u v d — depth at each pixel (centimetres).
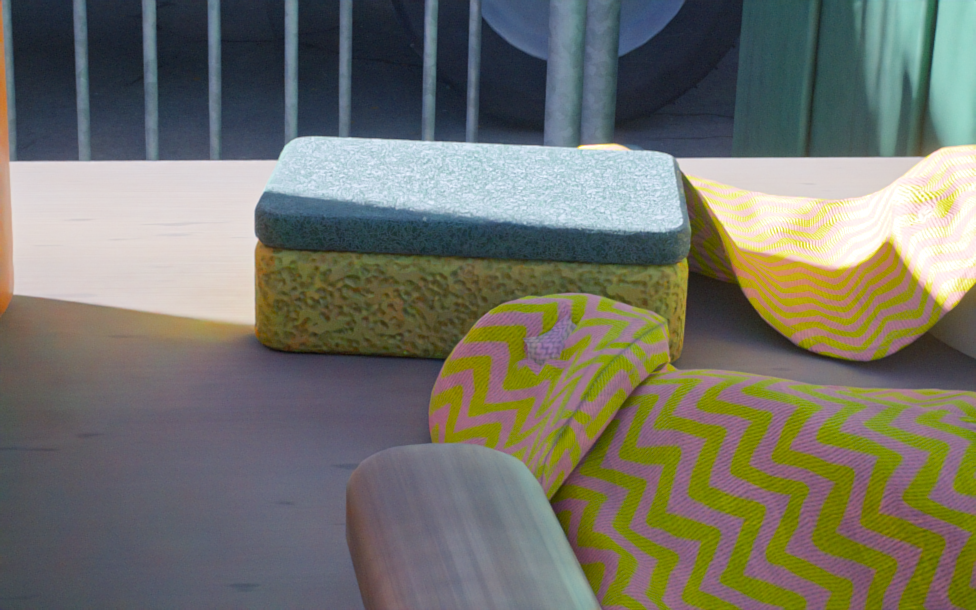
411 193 44.8
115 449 39.2
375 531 28.6
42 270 48.9
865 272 48.2
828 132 190.0
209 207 54.0
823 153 191.6
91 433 39.9
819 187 57.6
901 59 166.3
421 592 26.7
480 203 44.3
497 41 343.1
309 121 354.4
